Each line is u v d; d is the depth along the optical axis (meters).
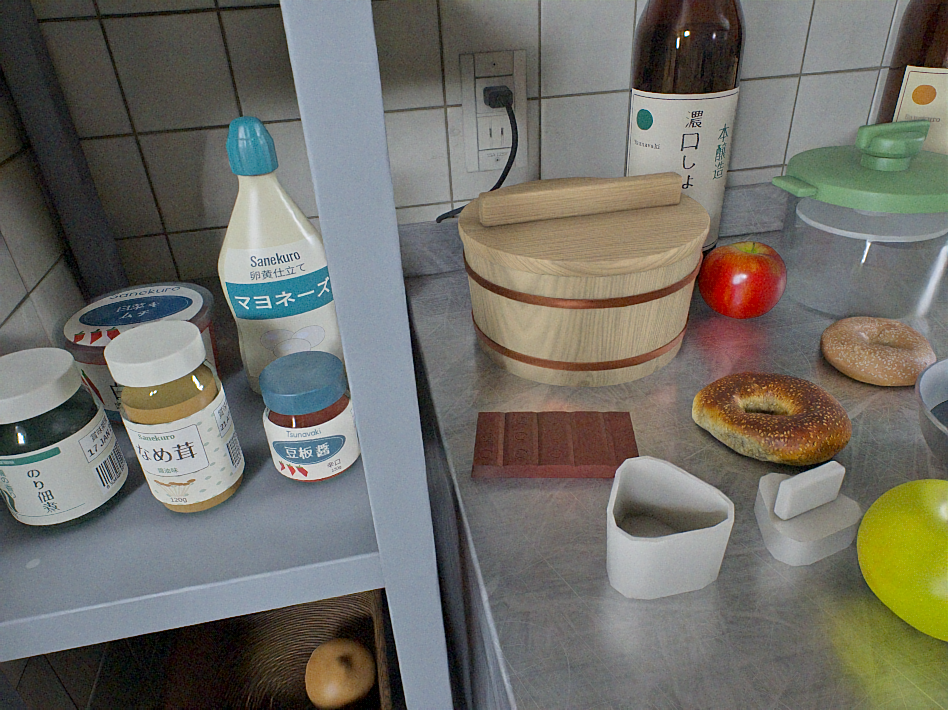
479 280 0.559
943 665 0.337
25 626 0.357
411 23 0.656
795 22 0.732
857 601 0.371
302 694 0.692
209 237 0.720
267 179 0.456
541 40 0.689
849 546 0.405
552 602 0.380
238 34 0.631
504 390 0.565
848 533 0.396
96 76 0.625
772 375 0.516
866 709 0.319
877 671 0.336
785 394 0.496
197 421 0.384
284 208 0.465
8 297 0.555
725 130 0.650
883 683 0.330
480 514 0.442
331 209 0.276
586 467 0.464
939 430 0.413
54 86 0.604
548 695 0.333
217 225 0.715
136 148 0.662
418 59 0.673
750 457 0.478
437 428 0.542
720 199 0.694
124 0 0.600
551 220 0.572
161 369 0.362
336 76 0.251
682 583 0.377
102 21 0.605
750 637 0.355
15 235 0.581
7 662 0.482
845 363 0.553
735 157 0.798
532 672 0.344
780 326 0.635
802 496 0.391
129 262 0.716
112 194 0.679
